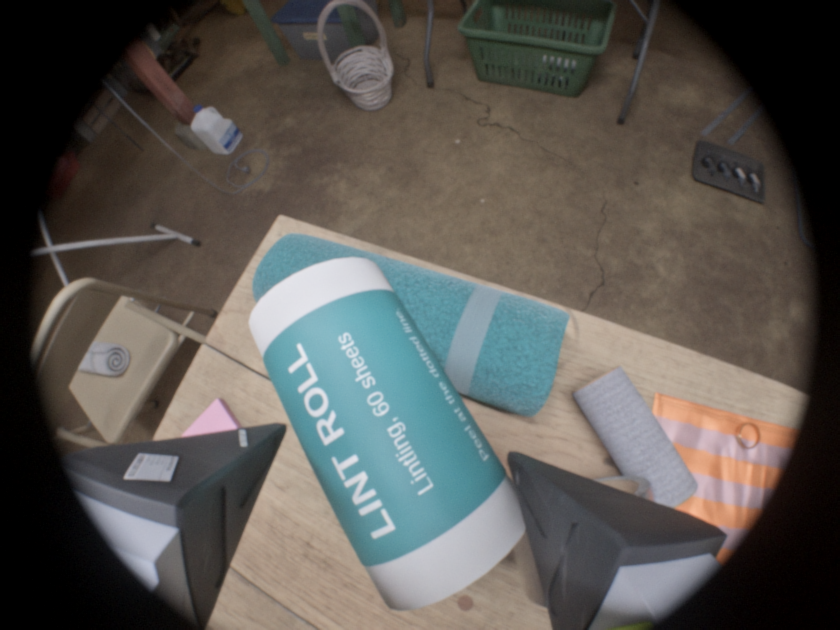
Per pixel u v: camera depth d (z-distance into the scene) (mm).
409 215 1352
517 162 1354
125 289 697
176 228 1567
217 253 1460
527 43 1253
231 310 360
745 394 249
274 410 314
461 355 224
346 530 92
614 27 1566
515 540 86
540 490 85
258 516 283
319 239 290
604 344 285
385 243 1326
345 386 94
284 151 1608
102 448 56
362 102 1524
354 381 94
